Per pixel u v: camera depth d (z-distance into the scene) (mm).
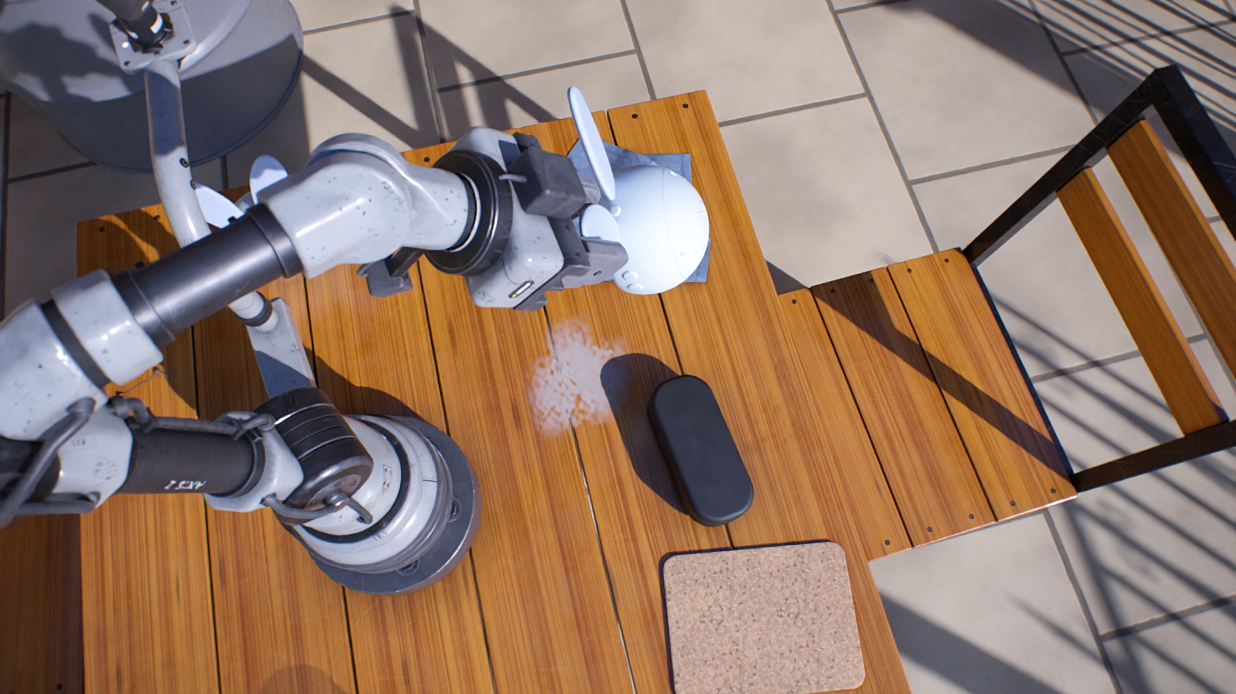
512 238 434
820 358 1190
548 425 878
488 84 1899
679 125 1012
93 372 331
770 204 1789
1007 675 1452
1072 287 1721
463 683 788
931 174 1817
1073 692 1442
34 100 1601
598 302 928
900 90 1896
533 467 862
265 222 362
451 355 905
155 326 342
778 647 796
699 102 1024
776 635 800
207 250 354
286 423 557
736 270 943
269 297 930
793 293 1226
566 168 457
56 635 1052
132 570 823
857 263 1739
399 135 1849
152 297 341
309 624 806
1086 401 1633
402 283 511
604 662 795
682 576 820
